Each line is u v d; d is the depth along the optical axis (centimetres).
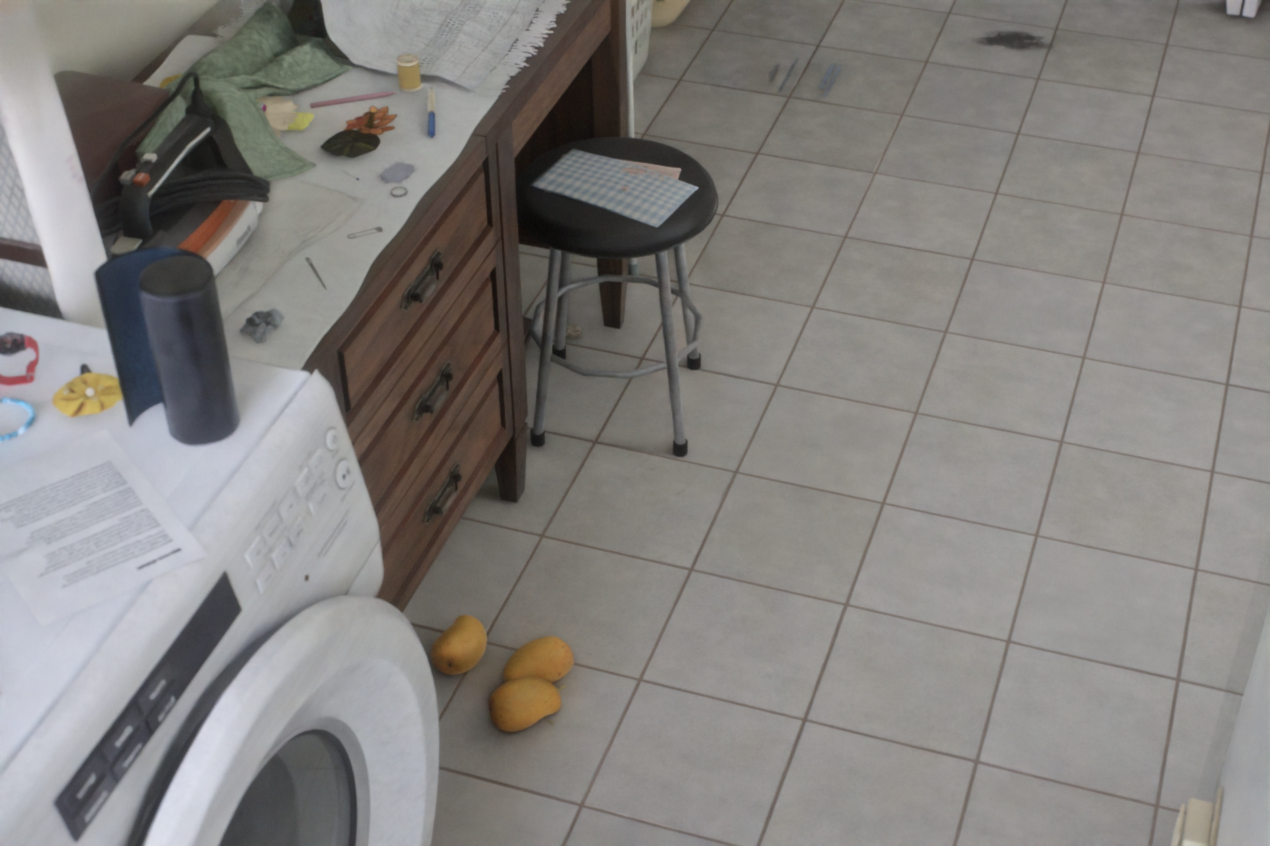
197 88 229.9
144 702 153.3
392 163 251.1
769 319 351.8
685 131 405.0
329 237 237.5
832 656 285.0
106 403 175.3
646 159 309.1
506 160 272.1
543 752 270.7
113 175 235.6
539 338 318.1
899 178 389.7
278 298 227.2
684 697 278.7
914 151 398.0
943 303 355.5
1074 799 263.5
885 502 312.2
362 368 238.7
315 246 235.9
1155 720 274.7
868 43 435.1
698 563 301.0
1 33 13.1
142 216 218.0
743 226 376.3
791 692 279.4
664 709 276.9
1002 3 450.1
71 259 186.6
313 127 258.4
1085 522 307.9
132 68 287.8
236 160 235.3
